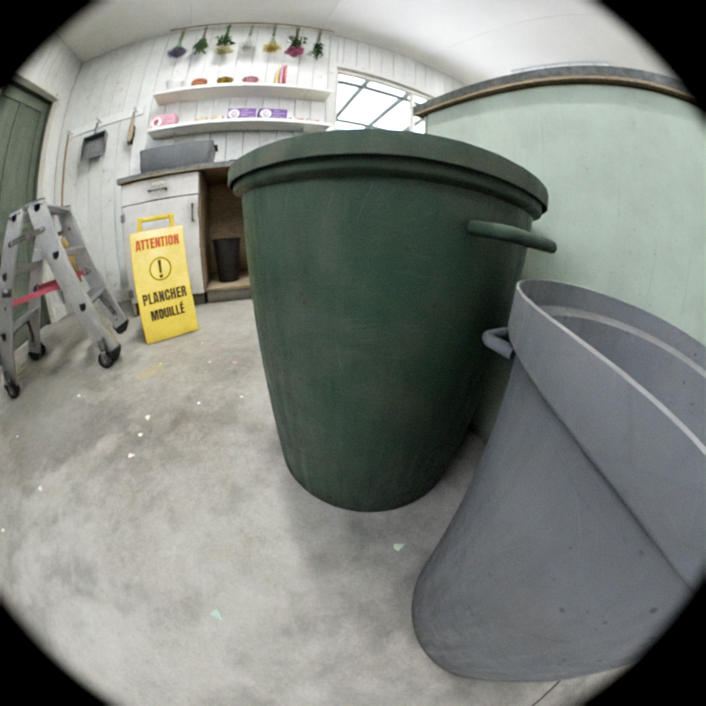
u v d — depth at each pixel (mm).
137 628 149
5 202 453
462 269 234
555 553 69
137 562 268
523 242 180
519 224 235
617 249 257
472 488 201
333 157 186
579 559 55
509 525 112
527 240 180
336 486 418
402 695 124
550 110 261
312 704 111
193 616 217
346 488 412
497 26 720
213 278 1841
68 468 382
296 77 1486
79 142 928
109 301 1045
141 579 241
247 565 330
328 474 407
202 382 816
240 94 1376
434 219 208
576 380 71
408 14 894
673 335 160
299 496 479
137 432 567
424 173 181
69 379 715
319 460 398
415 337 265
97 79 642
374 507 437
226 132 1548
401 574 332
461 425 384
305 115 1708
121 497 381
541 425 104
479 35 944
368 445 347
